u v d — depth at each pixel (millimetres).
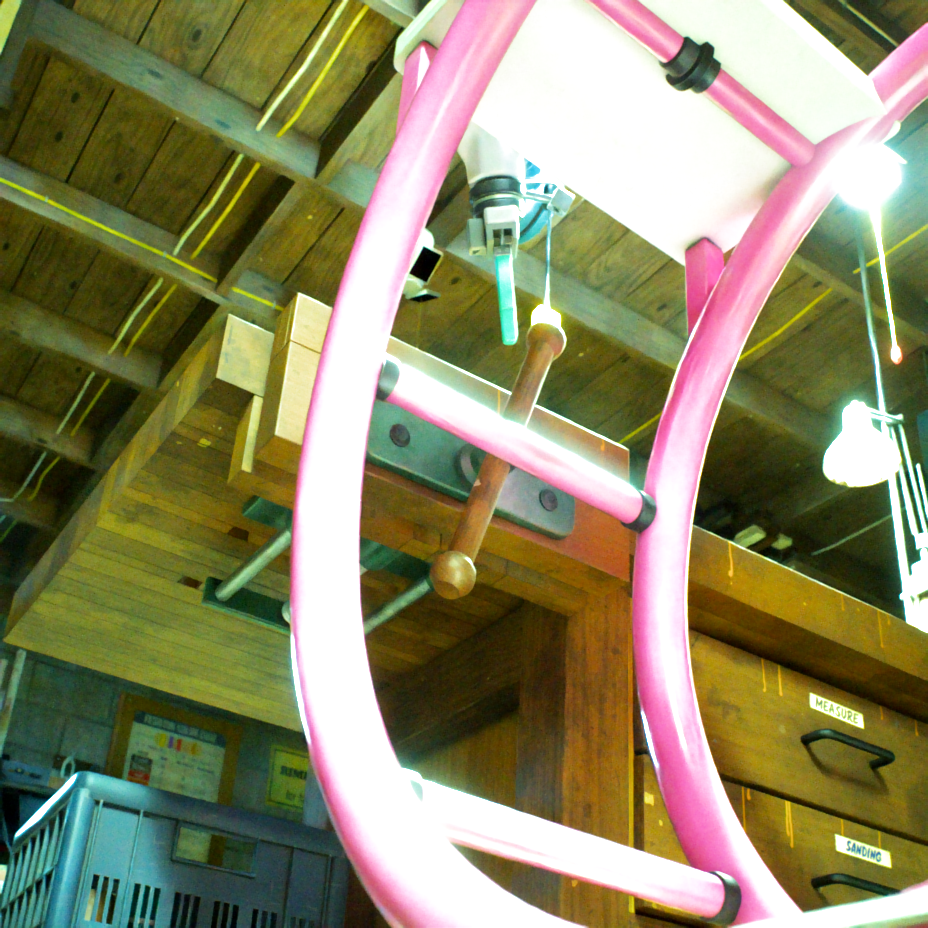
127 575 1469
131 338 4238
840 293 3569
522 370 1162
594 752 1275
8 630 1649
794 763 1434
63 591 1519
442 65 925
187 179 3582
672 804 927
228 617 1546
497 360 4193
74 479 5065
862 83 1014
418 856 596
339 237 3742
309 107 3321
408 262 934
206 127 3216
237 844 6020
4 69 2865
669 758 947
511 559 1196
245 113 3304
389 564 1364
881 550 5062
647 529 1066
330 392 883
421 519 1144
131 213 3718
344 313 908
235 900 1307
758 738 1416
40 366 4415
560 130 1072
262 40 3146
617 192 1129
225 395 1142
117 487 1334
